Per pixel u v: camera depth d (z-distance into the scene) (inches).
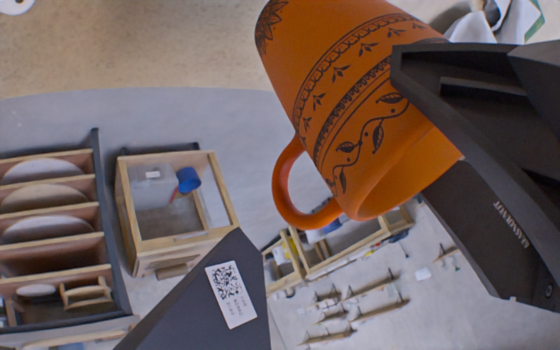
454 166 5.56
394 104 3.18
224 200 62.33
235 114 66.21
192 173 67.24
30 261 40.08
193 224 75.89
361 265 161.87
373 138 3.34
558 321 71.96
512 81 2.49
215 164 65.43
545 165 2.19
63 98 40.78
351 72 3.52
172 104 55.20
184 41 9.03
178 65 9.88
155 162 60.91
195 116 61.35
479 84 2.44
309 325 203.37
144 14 7.40
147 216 70.84
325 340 175.54
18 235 39.81
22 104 36.38
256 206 126.22
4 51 5.56
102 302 41.13
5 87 6.60
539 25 14.06
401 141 3.12
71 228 46.46
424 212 128.61
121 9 6.86
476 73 2.69
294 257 173.79
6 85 6.57
